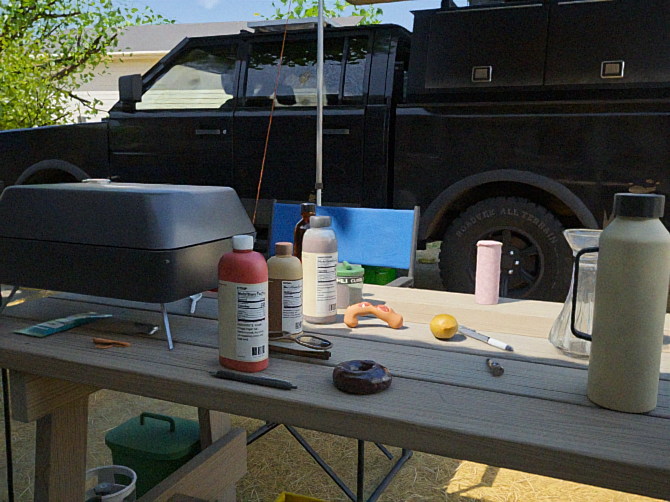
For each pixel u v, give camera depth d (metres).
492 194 4.113
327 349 0.933
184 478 1.424
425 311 1.260
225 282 0.885
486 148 3.739
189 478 1.443
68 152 5.015
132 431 1.641
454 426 0.723
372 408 0.771
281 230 2.270
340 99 4.120
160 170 4.686
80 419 1.160
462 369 0.918
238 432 1.657
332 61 5.356
